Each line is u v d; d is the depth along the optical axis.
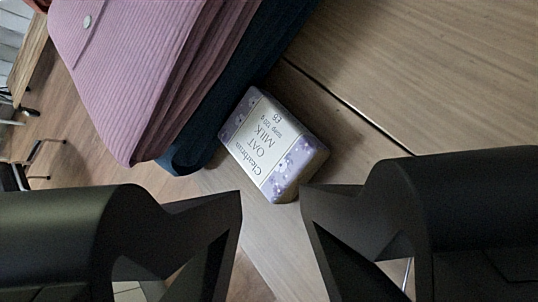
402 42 0.232
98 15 0.291
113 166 1.893
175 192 1.538
